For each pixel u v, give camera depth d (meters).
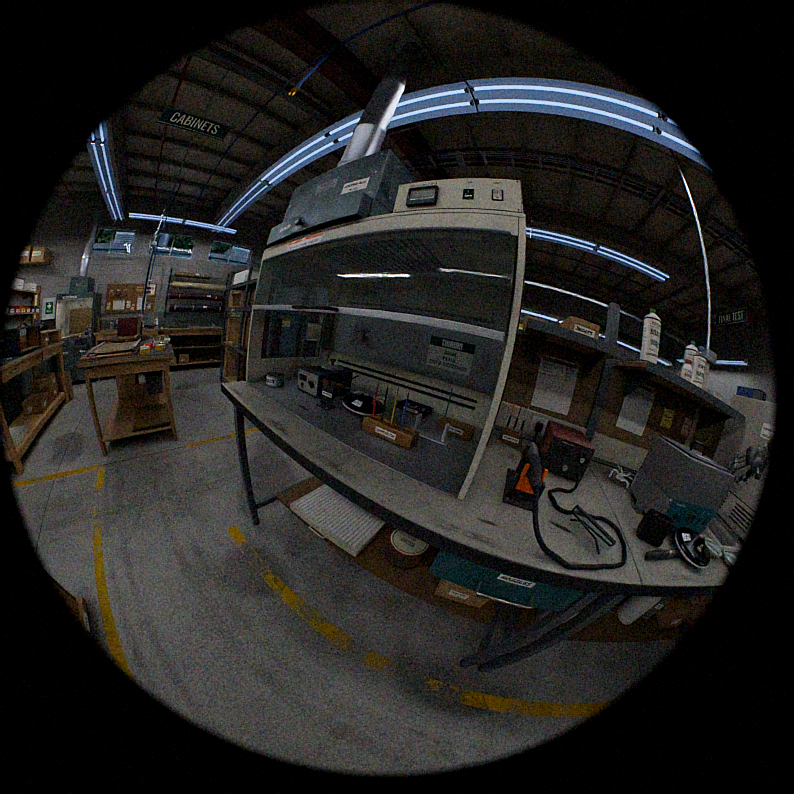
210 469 1.325
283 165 1.359
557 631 0.216
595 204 1.299
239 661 0.224
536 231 1.888
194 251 2.966
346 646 0.466
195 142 0.799
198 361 3.617
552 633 0.226
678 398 0.397
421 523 0.350
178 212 2.150
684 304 1.328
